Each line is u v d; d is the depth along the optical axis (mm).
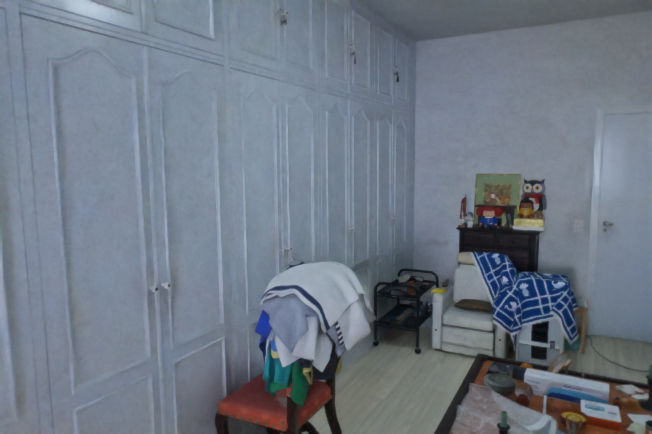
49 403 1730
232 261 2604
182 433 2331
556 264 4743
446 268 5276
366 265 4249
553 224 4717
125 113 1955
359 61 3913
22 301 1628
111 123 1900
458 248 5189
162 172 2133
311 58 3220
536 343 3822
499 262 4361
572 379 2798
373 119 4228
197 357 2398
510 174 4838
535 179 4751
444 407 3320
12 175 1580
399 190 4917
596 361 4056
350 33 3742
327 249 3567
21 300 1625
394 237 4832
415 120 5263
